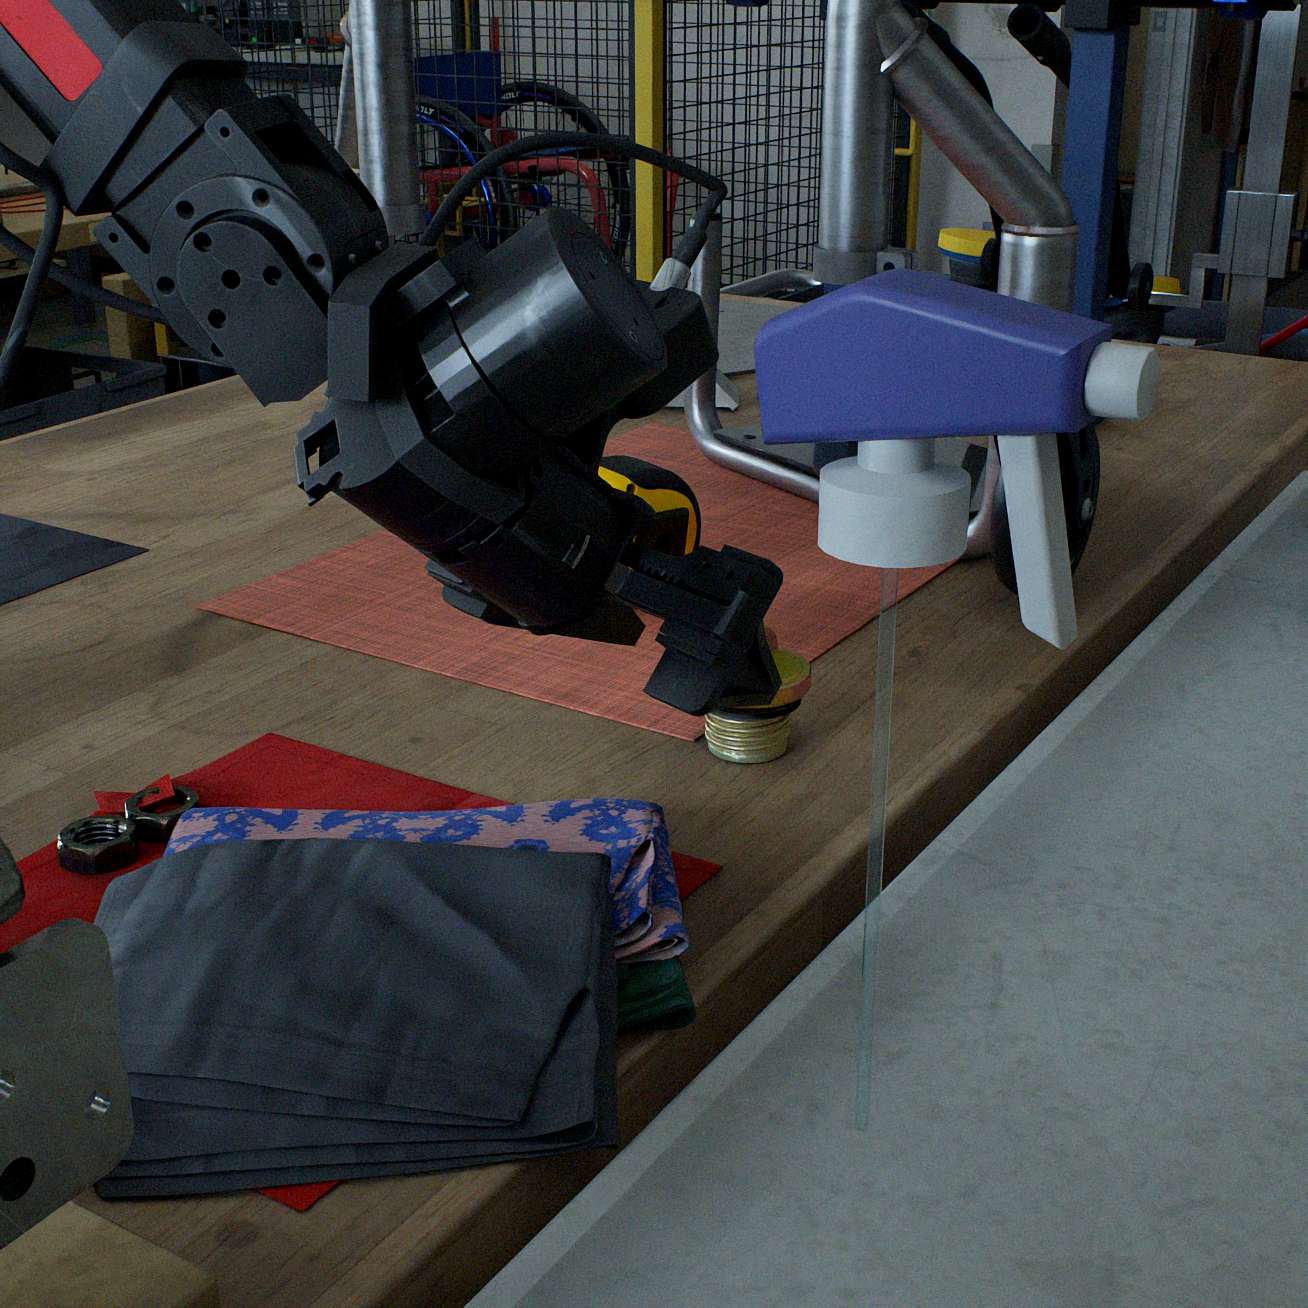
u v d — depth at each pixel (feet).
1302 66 21.921
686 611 1.991
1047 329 1.230
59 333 19.033
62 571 3.154
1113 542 3.306
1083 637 2.866
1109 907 2.070
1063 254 2.666
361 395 1.780
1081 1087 1.748
